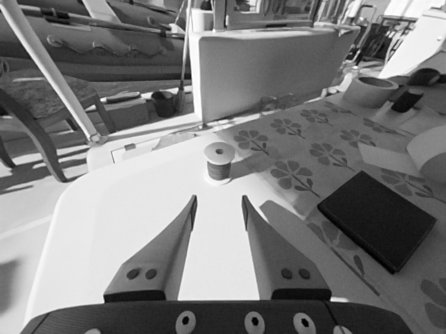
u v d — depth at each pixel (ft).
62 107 3.179
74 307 0.185
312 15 2.933
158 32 5.500
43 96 2.944
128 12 7.307
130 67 5.202
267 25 2.536
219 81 2.447
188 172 0.847
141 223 0.652
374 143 1.100
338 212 0.694
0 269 2.503
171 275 0.243
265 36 2.396
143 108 4.991
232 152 0.730
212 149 0.737
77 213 0.669
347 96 1.543
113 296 0.217
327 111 1.385
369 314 0.180
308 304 0.183
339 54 3.565
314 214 0.715
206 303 0.182
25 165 3.865
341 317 0.174
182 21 8.530
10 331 2.070
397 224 0.664
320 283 0.222
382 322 0.175
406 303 0.523
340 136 1.138
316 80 3.717
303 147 1.033
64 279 0.523
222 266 0.564
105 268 0.544
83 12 6.641
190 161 0.902
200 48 2.078
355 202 0.728
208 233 0.639
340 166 0.931
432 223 0.672
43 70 1.641
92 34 4.610
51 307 0.479
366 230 0.645
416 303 0.525
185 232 0.341
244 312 0.175
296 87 3.495
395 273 0.577
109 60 4.881
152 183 0.788
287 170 0.889
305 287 0.217
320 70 3.564
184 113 5.847
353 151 1.031
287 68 3.009
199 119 2.860
